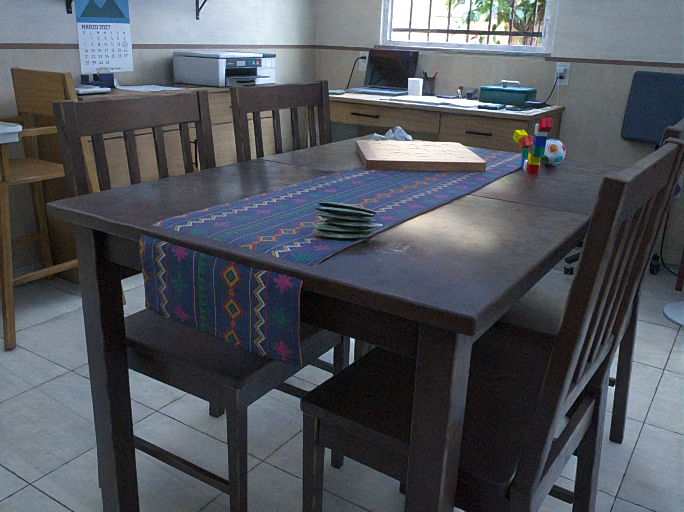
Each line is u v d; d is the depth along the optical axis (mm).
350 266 937
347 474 1664
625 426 1915
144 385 2040
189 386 1309
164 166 1535
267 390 1327
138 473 1639
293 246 1005
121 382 1343
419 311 822
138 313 1474
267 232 1074
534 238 1100
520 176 1588
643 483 1670
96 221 1142
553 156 1705
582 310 821
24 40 2574
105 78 2820
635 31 3153
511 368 1289
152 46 3100
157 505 1533
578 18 3277
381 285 871
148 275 1095
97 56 2861
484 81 3620
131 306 2606
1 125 2186
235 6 3505
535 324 1492
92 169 2406
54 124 2605
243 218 1148
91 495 1557
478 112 3074
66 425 1823
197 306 1044
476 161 1608
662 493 1636
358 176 1512
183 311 1064
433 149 1754
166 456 1416
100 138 1379
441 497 921
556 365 860
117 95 2580
